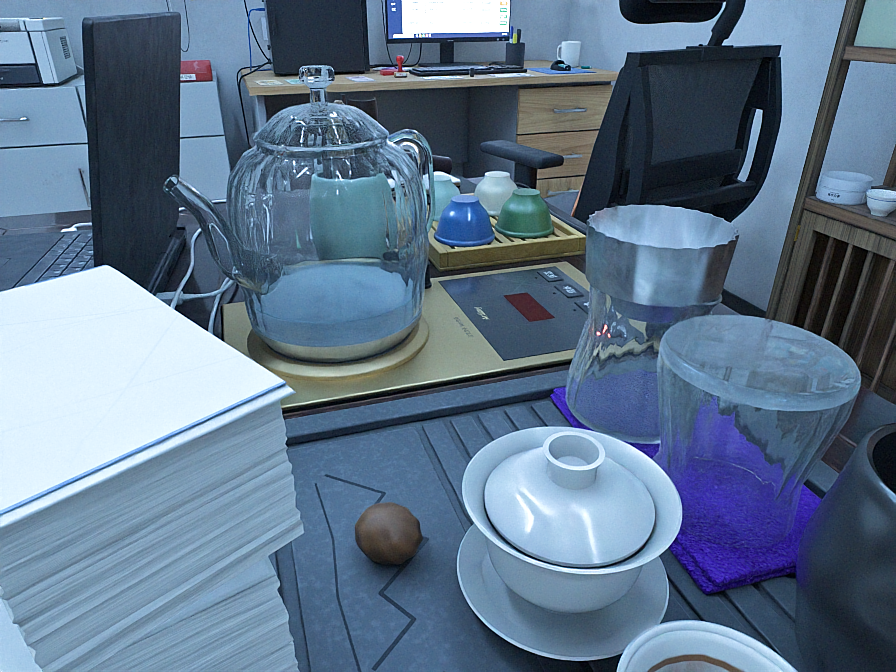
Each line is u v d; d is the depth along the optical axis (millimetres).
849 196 1452
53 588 149
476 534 336
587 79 2423
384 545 322
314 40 2362
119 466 146
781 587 324
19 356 193
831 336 1796
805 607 270
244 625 188
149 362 188
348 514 372
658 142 1490
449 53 2723
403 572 334
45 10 2388
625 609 301
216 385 175
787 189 1953
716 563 328
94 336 204
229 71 2664
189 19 2540
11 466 146
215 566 181
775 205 2006
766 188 2030
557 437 290
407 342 528
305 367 494
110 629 163
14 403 170
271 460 184
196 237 806
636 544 269
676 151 1534
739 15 1331
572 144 2570
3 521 132
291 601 322
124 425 159
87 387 176
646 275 366
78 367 186
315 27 2344
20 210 2259
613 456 322
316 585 327
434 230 789
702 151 1588
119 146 468
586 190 1513
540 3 2926
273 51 2337
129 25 471
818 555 260
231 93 2702
